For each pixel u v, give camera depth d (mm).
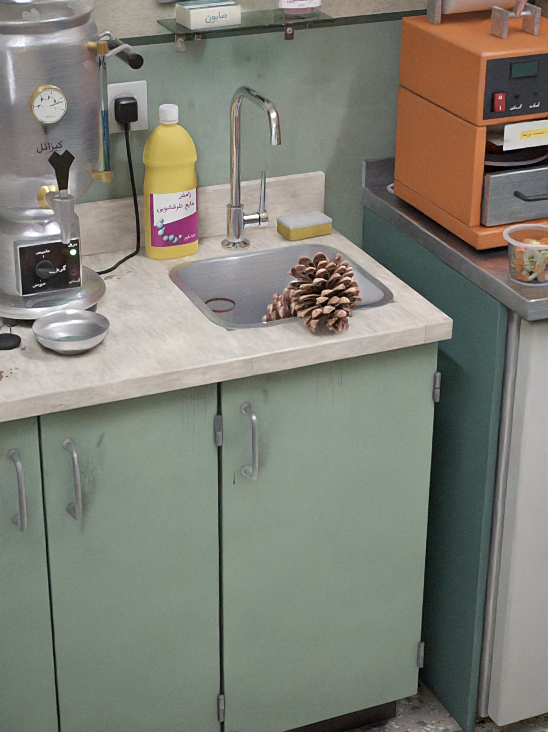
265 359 2312
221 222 2734
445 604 2817
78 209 2613
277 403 2386
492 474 2595
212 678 2559
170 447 2339
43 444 2248
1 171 2257
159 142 2551
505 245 2544
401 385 2469
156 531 2392
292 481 2459
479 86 2435
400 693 2751
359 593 2614
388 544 2596
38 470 2262
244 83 2664
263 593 2529
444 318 2428
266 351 2314
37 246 2341
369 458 2504
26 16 2172
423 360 2467
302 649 2614
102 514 2339
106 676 2468
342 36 2704
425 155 2635
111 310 2446
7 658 2376
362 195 2843
